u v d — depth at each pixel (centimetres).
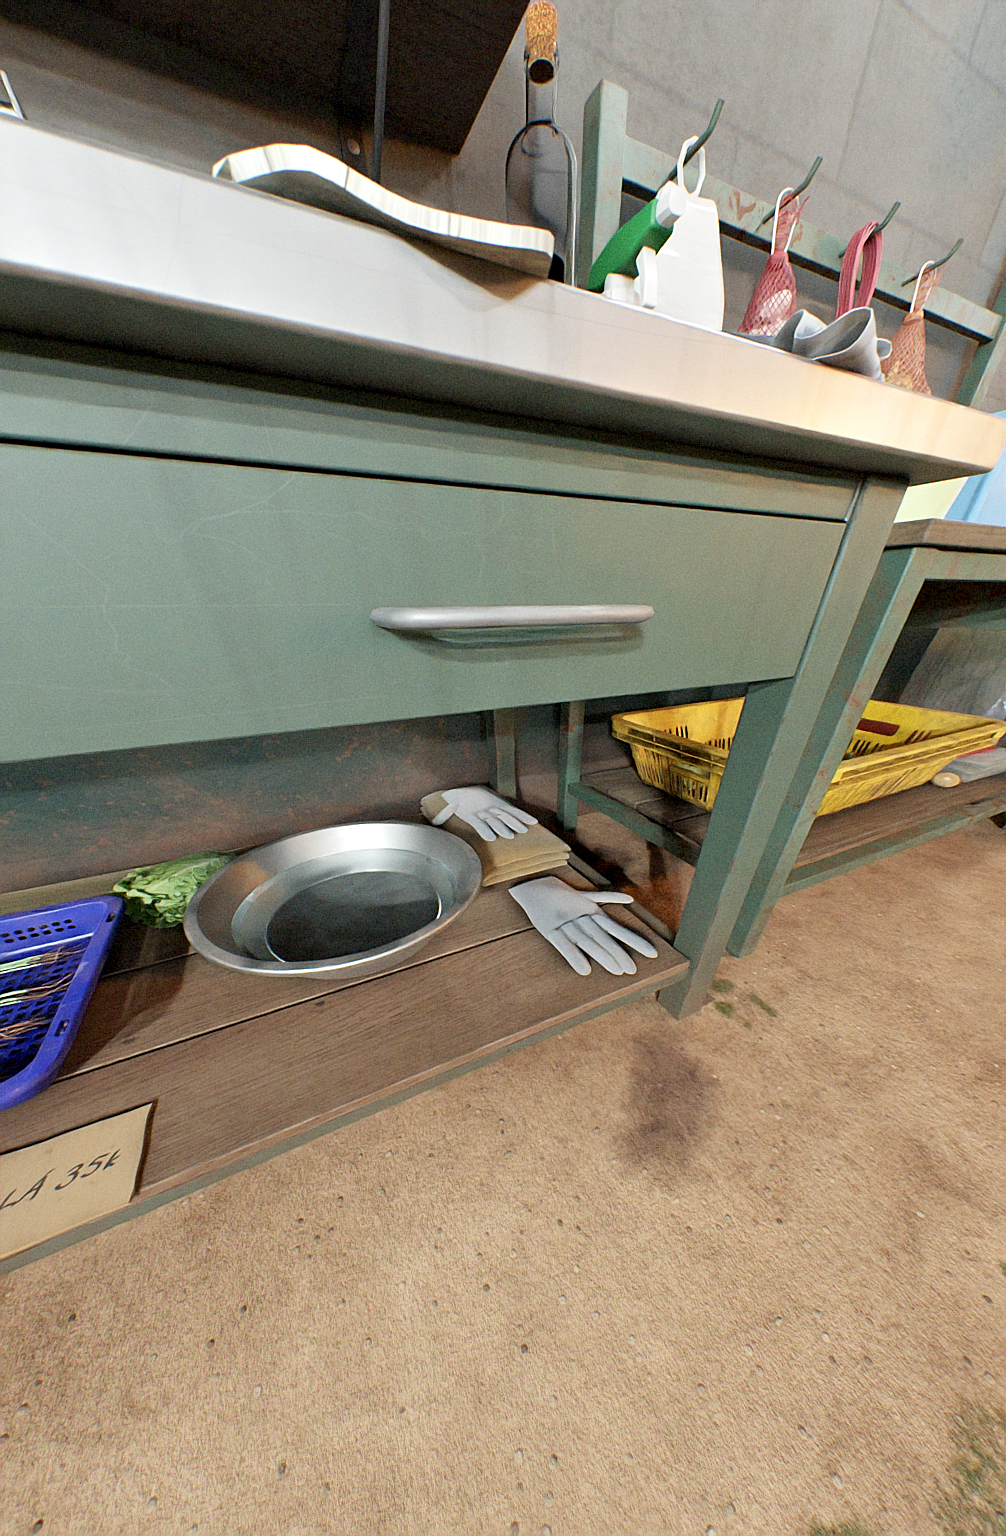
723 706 102.6
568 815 106.5
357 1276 37.5
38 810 66.5
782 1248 38.9
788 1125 48.0
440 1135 47.4
